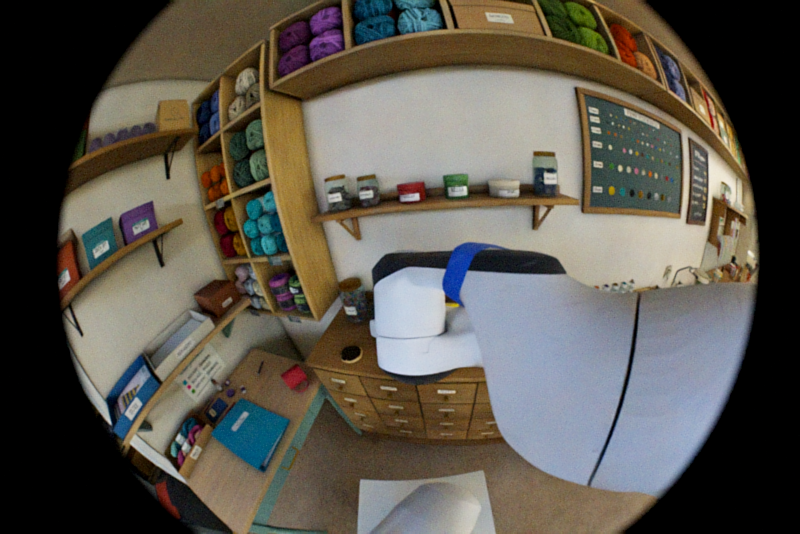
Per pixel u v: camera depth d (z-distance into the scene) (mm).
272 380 772
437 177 747
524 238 779
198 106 519
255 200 692
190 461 223
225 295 686
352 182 805
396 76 602
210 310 637
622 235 665
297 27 358
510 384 85
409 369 233
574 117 535
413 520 109
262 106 493
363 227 878
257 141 566
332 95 660
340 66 473
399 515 120
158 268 477
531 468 693
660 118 336
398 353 239
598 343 57
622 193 585
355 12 341
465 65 544
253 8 227
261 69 429
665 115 318
